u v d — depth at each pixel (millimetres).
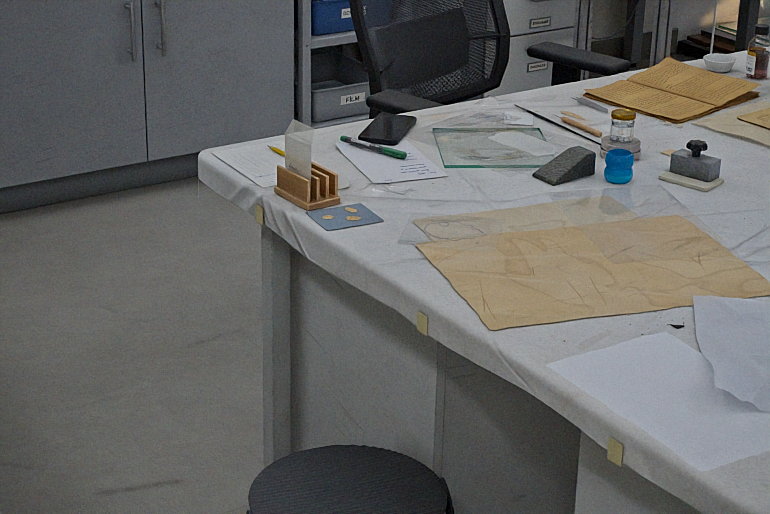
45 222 4394
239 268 4125
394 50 3491
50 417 3368
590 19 4670
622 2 5931
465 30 3641
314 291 2765
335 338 2733
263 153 2722
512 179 2632
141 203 4545
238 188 2602
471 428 2558
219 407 3424
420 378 2514
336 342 2733
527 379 1997
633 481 2133
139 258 4173
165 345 3698
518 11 4814
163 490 3105
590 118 2947
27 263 4127
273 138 2802
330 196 2504
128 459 3213
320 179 2494
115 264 4133
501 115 2953
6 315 3832
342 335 2709
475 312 2143
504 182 2618
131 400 3445
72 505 3048
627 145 2721
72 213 4461
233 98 4664
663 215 2493
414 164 2687
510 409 2593
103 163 4500
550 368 1992
